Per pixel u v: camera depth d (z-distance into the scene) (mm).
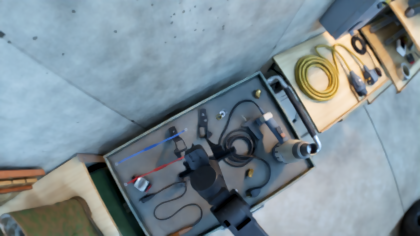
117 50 357
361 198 1606
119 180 780
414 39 687
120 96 533
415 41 687
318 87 911
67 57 294
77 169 727
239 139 811
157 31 370
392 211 1580
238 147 807
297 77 902
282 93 1293
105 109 551
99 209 707
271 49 824
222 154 589
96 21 265
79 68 338
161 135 810
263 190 784
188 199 776
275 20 572
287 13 560
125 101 578
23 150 457
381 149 1675
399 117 1727
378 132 1699
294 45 937
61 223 508
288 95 820
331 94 884
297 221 1581
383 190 1615
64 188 714
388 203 1594
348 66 895
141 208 768
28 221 384
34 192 707
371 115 1723
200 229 760
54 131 483
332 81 894
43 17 199
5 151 397
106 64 376
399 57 991
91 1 227
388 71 974
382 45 997
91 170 1140
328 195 1613
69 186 716
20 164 512
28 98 312
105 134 732
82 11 233
